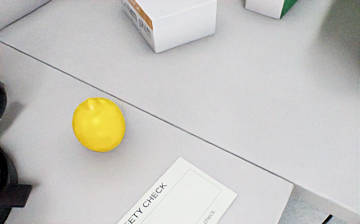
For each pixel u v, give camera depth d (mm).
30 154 398
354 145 385
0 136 419
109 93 467
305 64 489
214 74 483
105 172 375
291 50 514
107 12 618
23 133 421
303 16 579
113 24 588
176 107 441
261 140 396
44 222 337
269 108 432
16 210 348
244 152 386
